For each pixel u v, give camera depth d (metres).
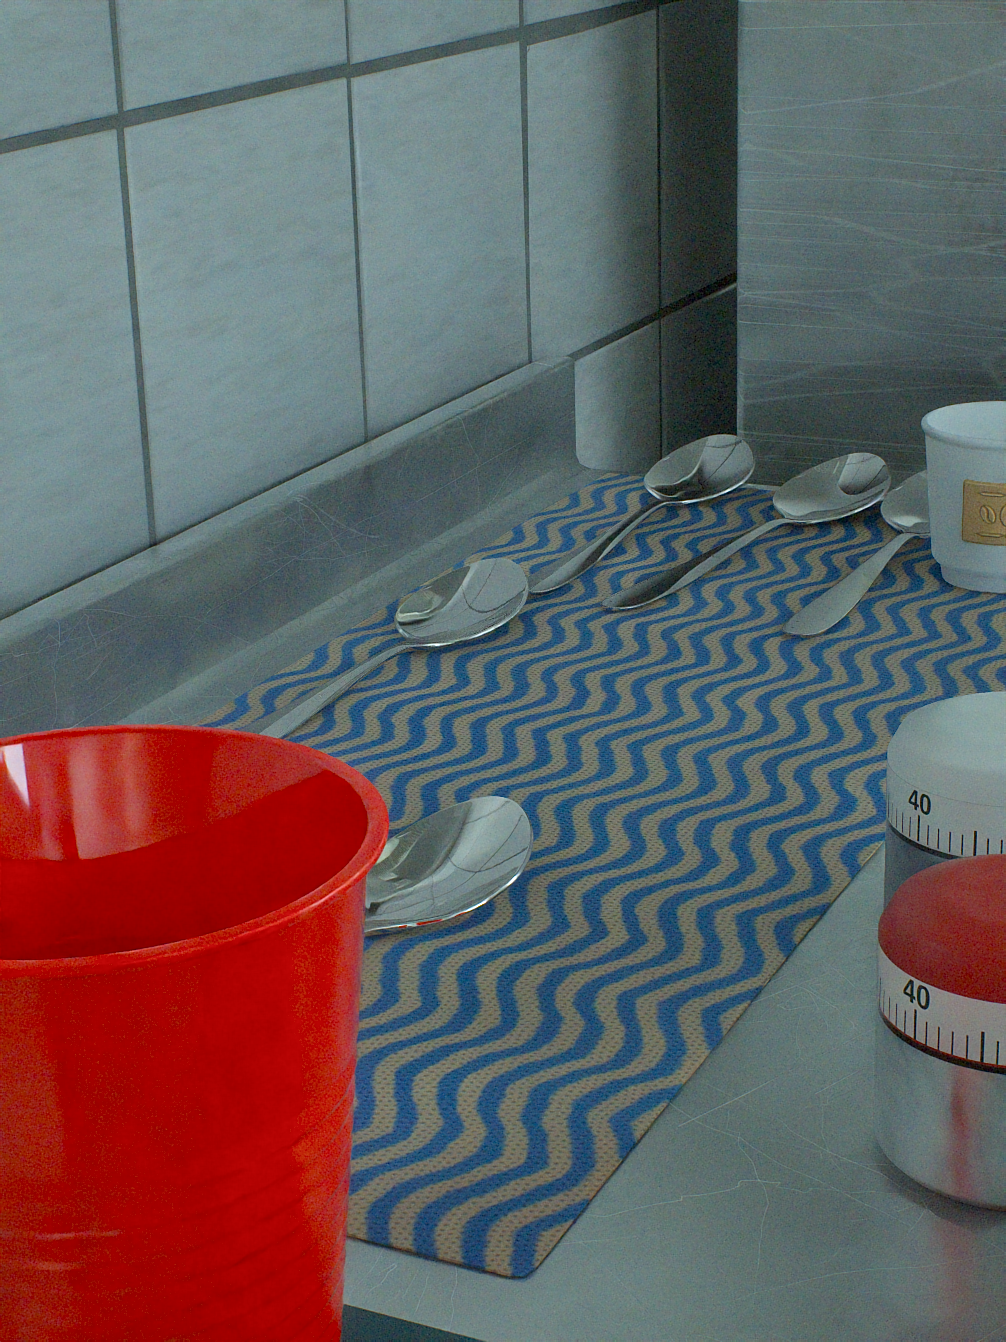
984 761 0.605
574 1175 0.541
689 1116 0.565
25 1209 0.361
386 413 1.000
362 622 0.907
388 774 0.765
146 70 0.822
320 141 0.928
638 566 0.962
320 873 0.414
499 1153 0.550
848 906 0.668
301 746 0.416
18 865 0.427
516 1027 0.606
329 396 0.957
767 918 0.660
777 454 1.154
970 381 1.102
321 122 0.927
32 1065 0.350
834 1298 0.496
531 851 0.677
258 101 0.887
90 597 0.784
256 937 0.350
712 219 1.294
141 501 0.851
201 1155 0.363
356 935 0.381
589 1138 0.555
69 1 0.780
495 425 1.030
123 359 0.831
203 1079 0.358
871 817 0.722
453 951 0.647
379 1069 0.588
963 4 1.051
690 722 0.800
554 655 0.866
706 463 1.071
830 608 0.896
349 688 0.830
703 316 1.300
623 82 1.172
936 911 0.522
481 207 1.055
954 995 0.510
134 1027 0.349
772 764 0.764
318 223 0.934
